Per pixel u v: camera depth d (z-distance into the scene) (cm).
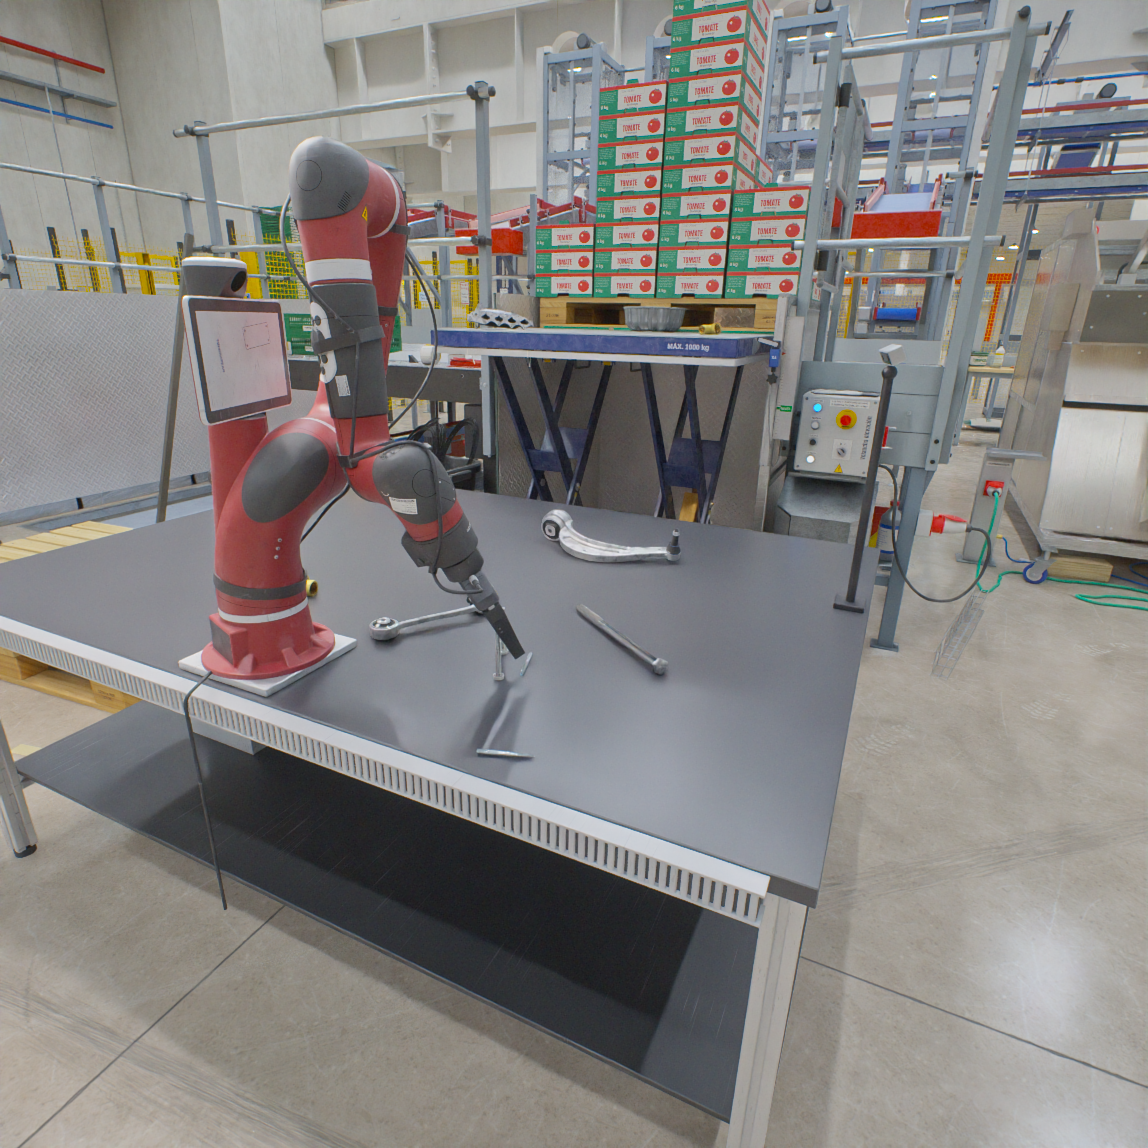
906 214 417.1
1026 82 224.2
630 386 421.6
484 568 161.3
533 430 358.9
